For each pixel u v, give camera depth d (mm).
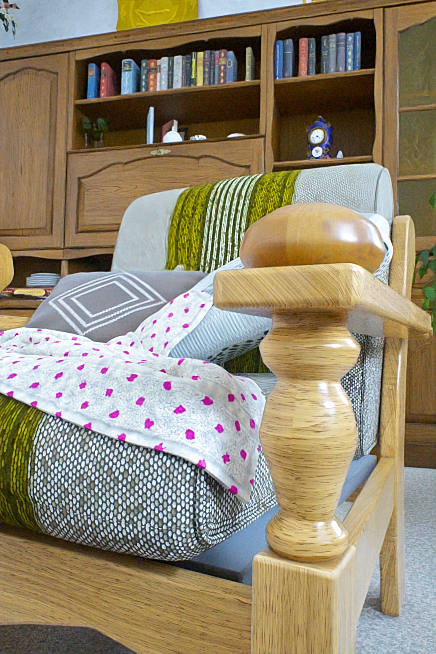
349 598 367
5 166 2919
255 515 471
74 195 2797
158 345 638
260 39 2758
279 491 369
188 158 2650
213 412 407
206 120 3005
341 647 347
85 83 2976
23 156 2892
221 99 2748
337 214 342
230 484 389
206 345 645
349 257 342
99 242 2746
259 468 470
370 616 941
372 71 2442
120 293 945
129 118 3001
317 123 2588
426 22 2381
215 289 347
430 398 2147
